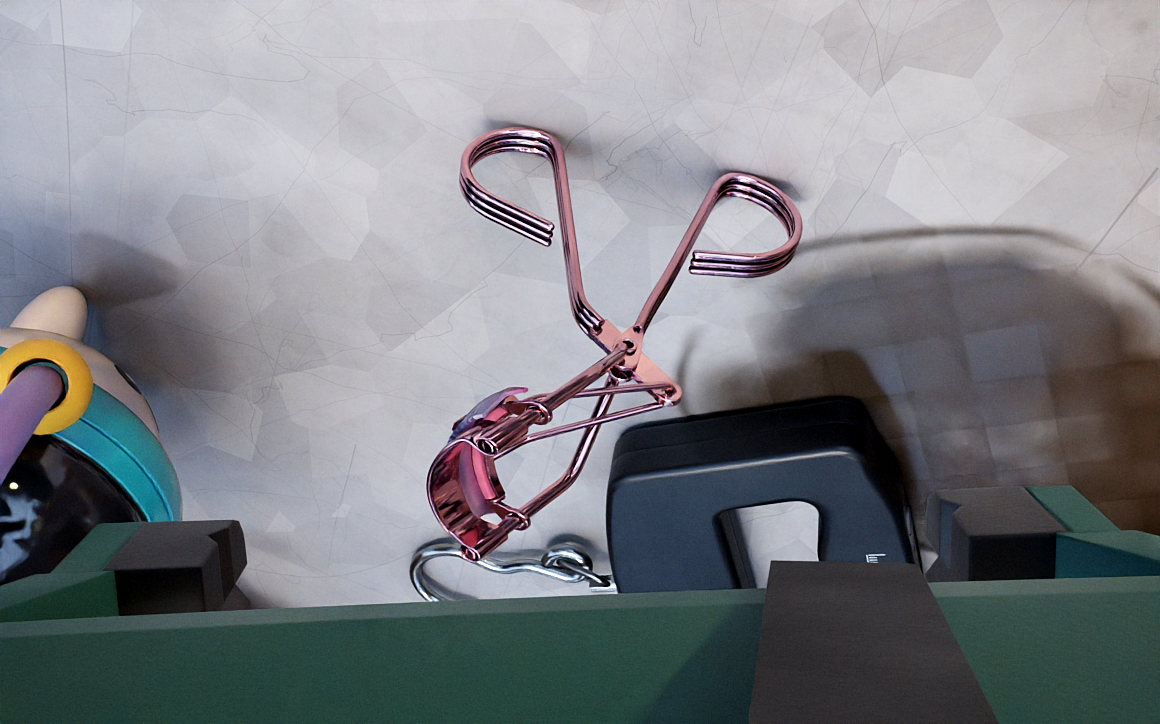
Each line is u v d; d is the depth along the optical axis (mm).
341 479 414
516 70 309
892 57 294
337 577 448
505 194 333
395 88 317
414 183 335
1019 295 331
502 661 96
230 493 426
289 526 434
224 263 361
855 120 305
